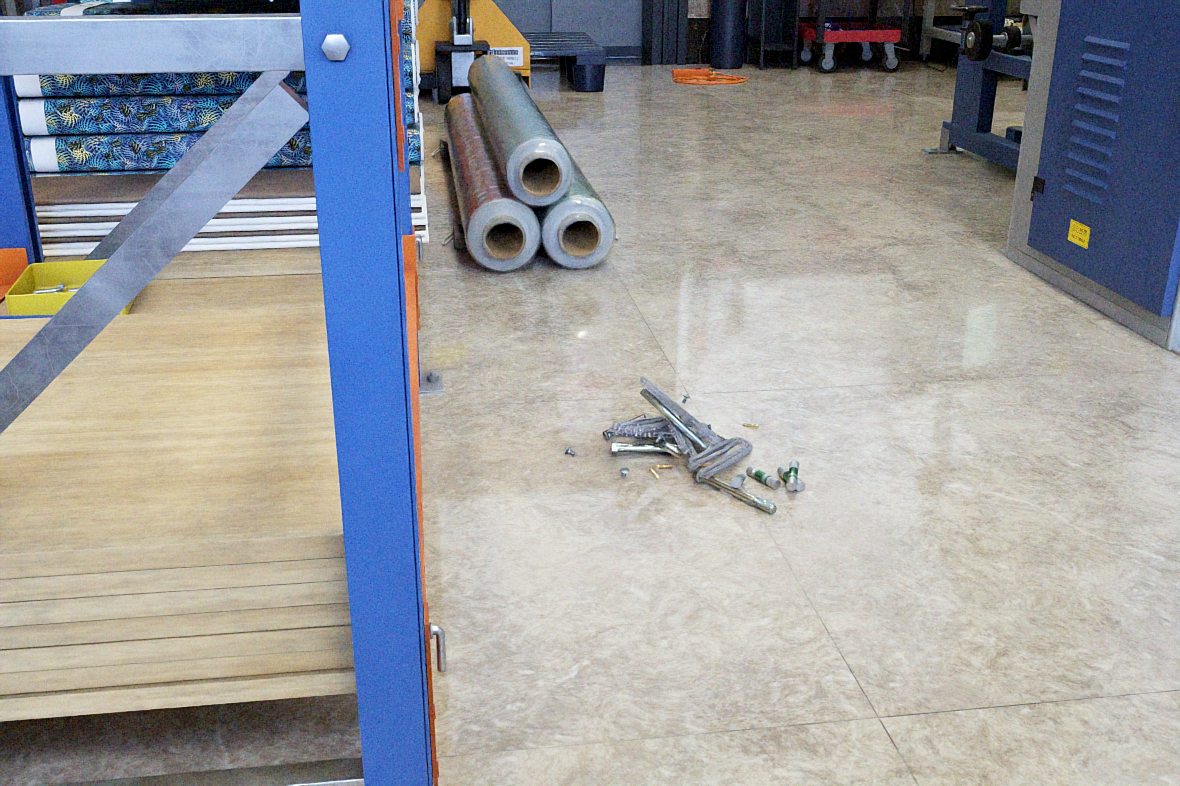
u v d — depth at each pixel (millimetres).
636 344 2045
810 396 1828
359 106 641
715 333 2099
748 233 2750
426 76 4621
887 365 1953
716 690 1138
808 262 2525
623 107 4507
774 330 2115
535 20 5915
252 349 1137
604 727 1086
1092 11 2153
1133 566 1355
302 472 889
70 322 680
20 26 617
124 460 907
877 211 2956
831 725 1089
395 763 801
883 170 3424
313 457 913
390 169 655
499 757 1047
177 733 1076
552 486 1540
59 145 2075
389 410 707
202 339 1162
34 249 1742
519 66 4715
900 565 1356
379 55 633
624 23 5941
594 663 1178
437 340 2061
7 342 1152
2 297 1643
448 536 1416
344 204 659
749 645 1208
